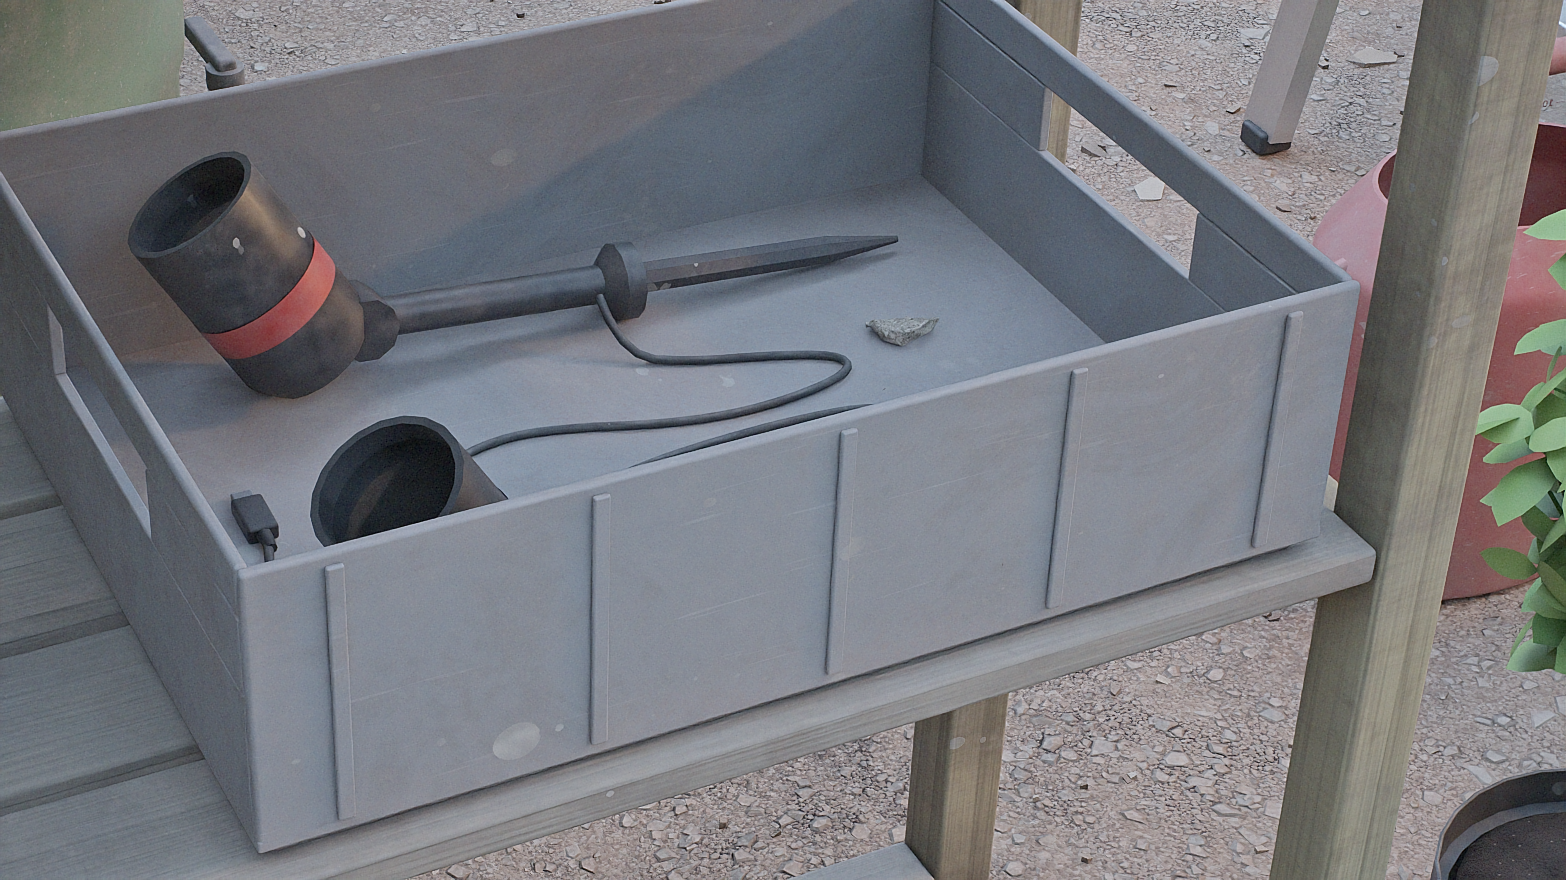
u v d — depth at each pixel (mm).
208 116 1183
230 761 996
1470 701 1931
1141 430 1083
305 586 942
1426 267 1104
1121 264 1233
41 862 996
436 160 1243
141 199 1188
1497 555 1415
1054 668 1116
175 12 1558
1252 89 2607
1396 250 1118
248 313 1151
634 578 1006
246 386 1207
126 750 1044
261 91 1188
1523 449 1411
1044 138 1270
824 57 1309
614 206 1298
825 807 1825
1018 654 1107
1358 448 1169
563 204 1285
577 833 1795
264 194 1147
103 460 1063
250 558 1114
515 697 1008
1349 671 1210
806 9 1291
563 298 1234
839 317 1267
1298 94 2475
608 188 1292
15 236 1107
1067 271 1273
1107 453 1081
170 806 1021
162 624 1039
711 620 1032
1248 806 1842
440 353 1232
